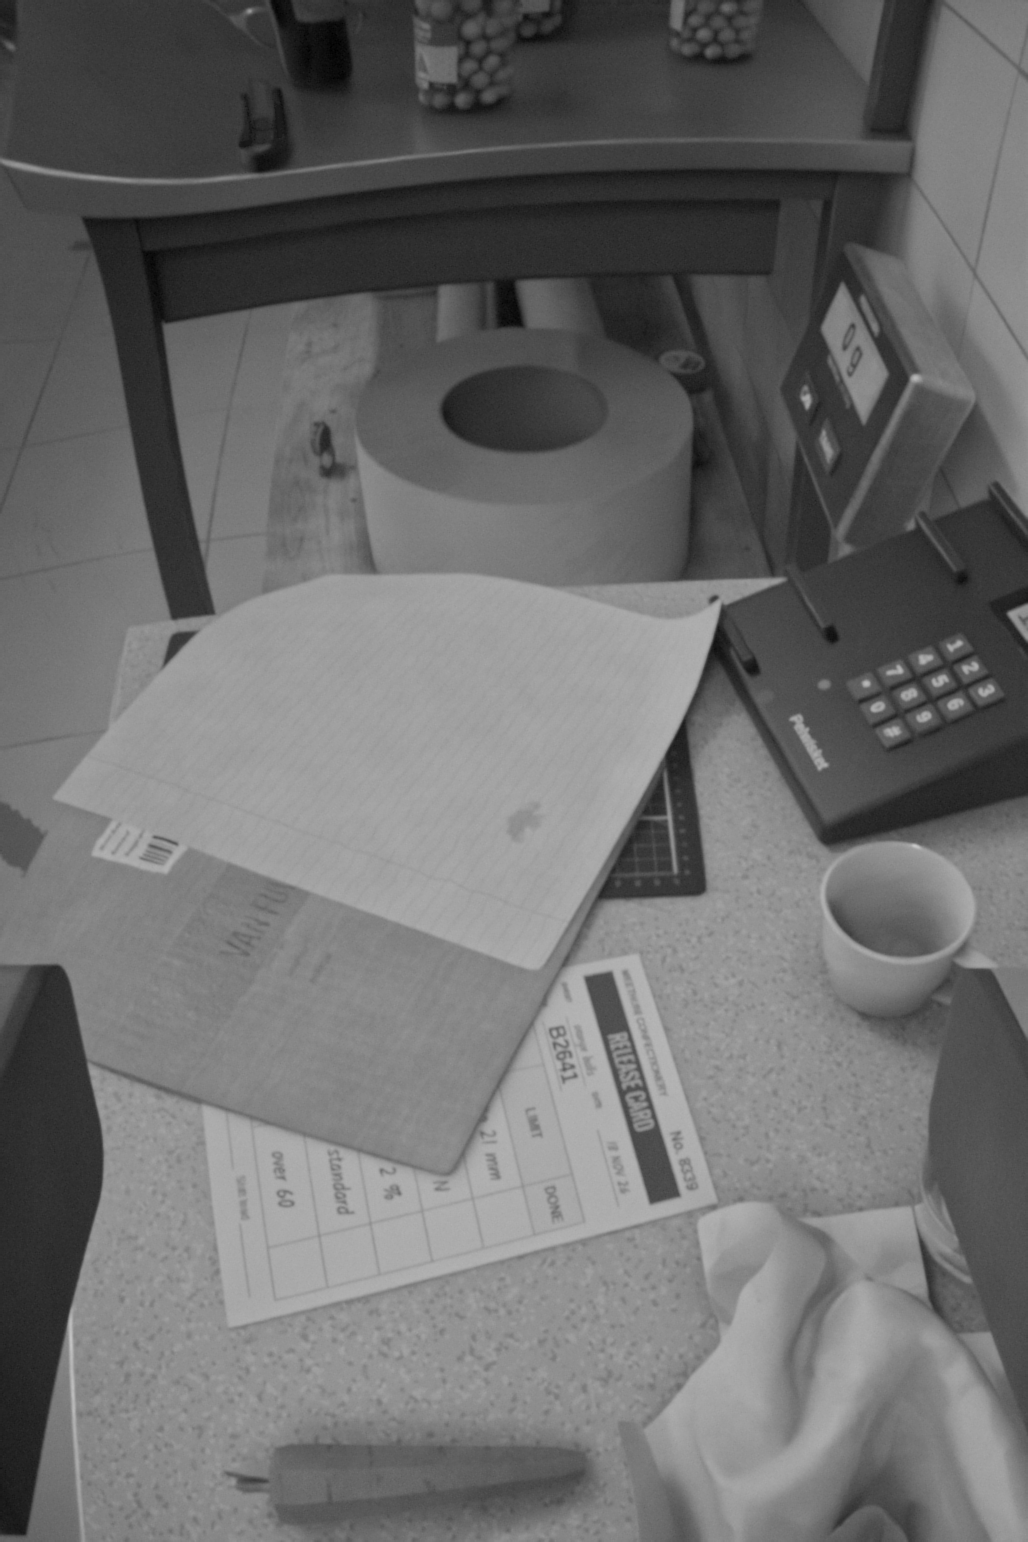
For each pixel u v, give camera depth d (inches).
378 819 27.09
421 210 41.06
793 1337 20.64
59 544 72.82
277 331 89.22
